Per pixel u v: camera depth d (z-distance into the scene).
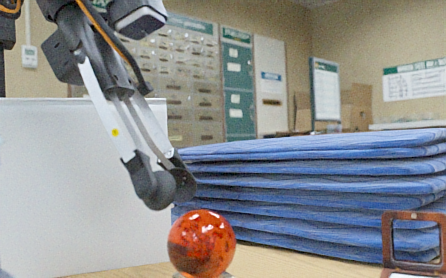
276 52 3.923
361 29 3.991
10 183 0.453
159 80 2.870
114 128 0.358
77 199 0.477
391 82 3.775
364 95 3.786
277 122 3.889
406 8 3.668
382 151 0.455
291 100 4.078
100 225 0.486
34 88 2.238
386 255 0.379
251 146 0.607
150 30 0.407
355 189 0.459
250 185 0.566
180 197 0.414
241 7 3.566
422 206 0.507
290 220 0.566
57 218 0.469
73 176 0.477
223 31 3.376
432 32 3.511
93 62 0.383
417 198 0.470
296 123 3.986
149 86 0.423
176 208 0.759
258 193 0.587
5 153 0.452
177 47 3.007
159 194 0.351
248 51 3.611
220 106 3.316
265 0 3.827
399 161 0.485
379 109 3.874
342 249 0.486
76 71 0.407
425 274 0.358
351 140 0.495
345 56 4.125
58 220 0.469
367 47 3.950
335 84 2.592
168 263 0.506
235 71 3.472
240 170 0.586
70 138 0.477
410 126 3.396
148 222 0.506
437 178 0.465
